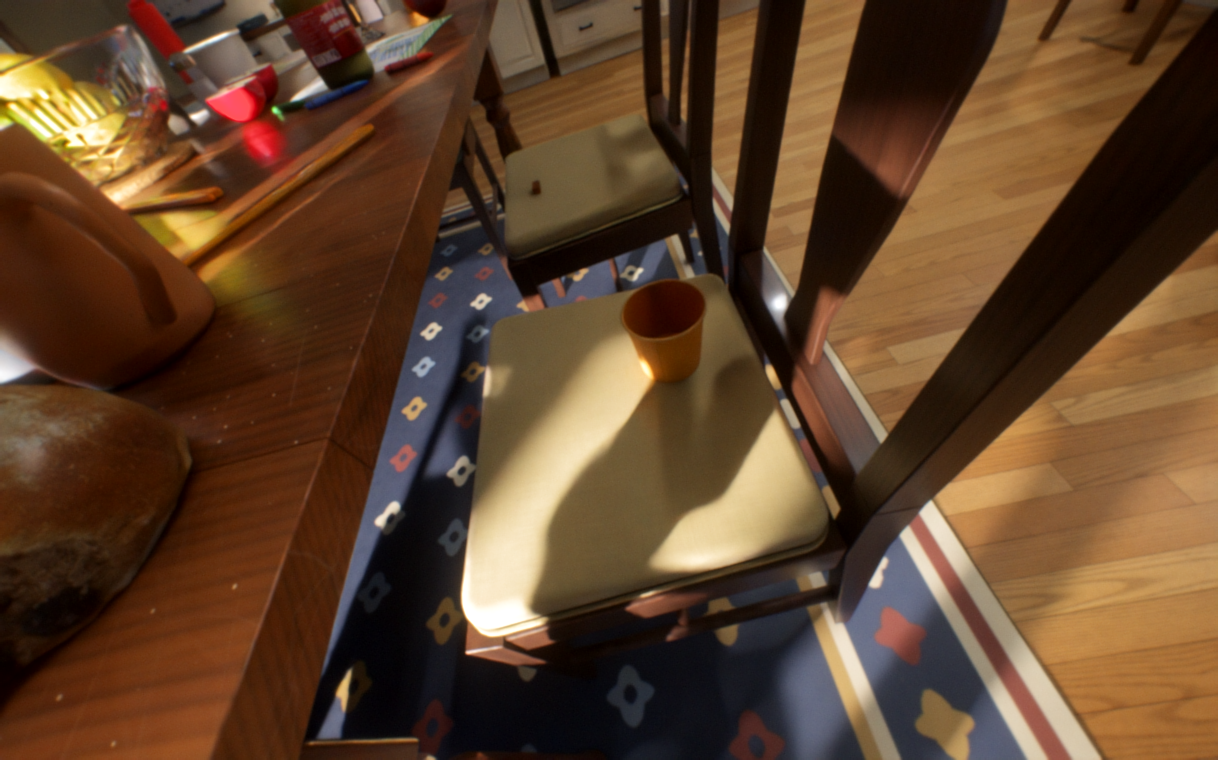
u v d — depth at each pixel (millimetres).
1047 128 1342
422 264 268
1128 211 149
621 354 554
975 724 595
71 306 188
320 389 178
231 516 146
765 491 399
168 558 142
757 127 453
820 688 660
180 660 118
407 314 235
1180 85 133
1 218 167
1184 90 133
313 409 171
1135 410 791
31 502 118
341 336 199
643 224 833
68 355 197
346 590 969
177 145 585
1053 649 625
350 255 251
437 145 344
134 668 120
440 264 1784
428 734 755
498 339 636
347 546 155
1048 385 215
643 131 958
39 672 127
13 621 119
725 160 1725
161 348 217
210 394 197
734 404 465
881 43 286
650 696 708
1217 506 677
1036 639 636
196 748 102
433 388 1317
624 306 481
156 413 160
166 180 514
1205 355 818
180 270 228
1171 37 1470
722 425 453
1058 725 575
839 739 620
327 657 886
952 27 233
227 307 250
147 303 200
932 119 253
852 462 367
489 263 1688
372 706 806
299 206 329
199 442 176
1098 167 156
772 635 717
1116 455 754
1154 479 719
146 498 139
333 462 158
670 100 879
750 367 489
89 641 129
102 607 134
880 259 1182
